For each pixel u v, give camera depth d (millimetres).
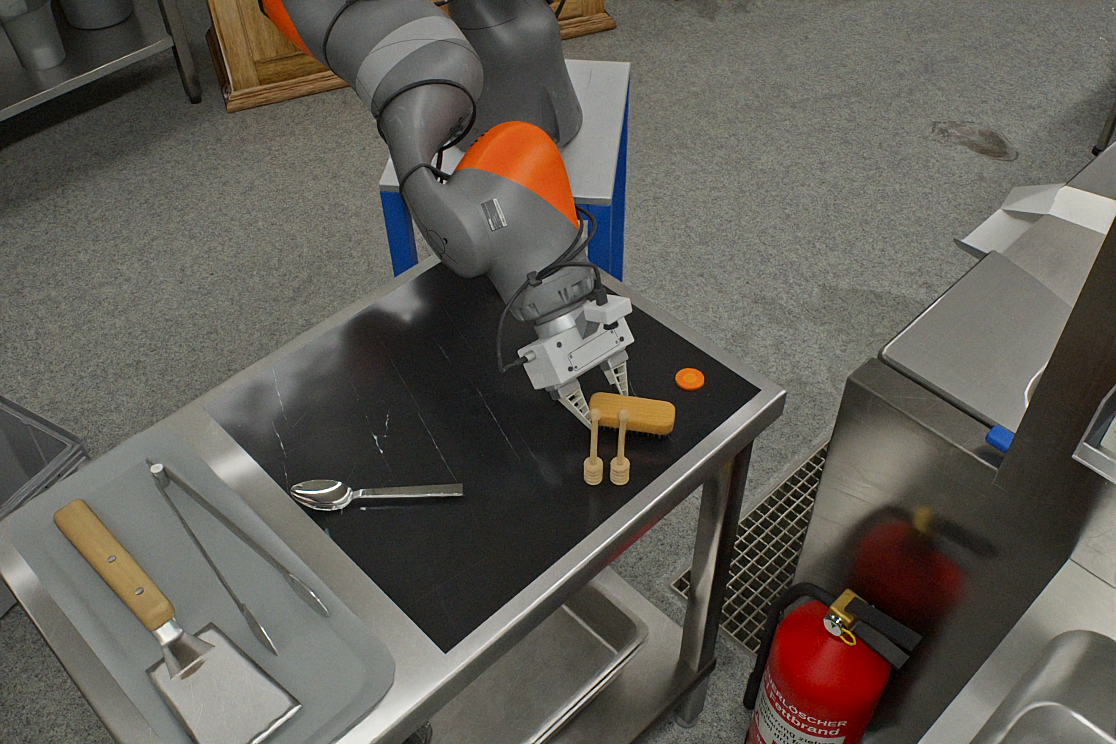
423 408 1218
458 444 1181
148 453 1174
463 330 1303
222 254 2731
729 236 2738
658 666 1687
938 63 3284
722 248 2706
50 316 2587
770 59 3316
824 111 3115
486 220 1079
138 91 3269
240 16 3009
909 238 2719
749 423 1196
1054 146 2979
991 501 1115
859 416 1205
